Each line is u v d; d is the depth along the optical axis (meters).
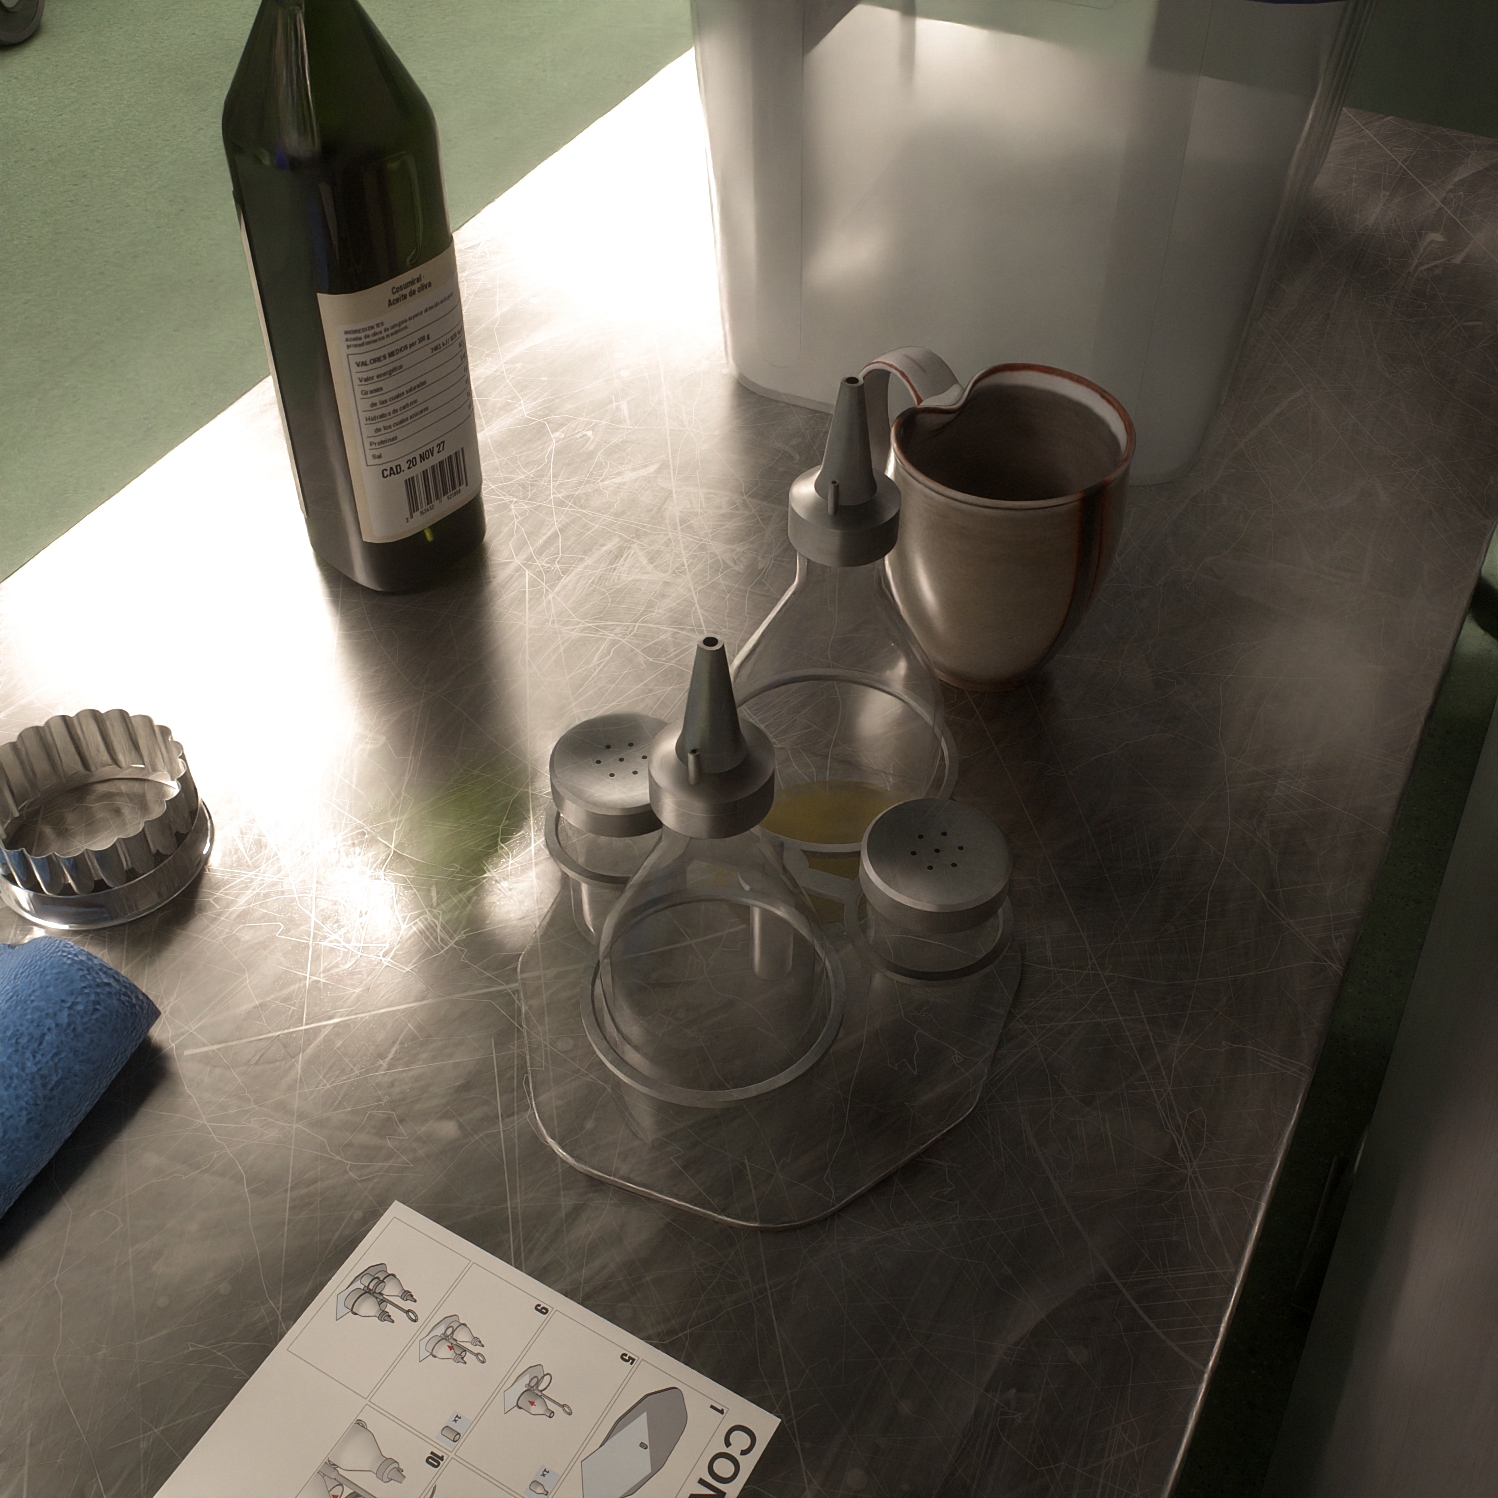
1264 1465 0.756
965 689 0.667
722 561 0.720
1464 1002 0.556
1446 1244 0.409
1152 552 0.728
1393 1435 0.384
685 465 0.768
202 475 0.758
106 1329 0.479
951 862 0.497
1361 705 0.663
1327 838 0.614
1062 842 0.611
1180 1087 0.539
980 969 0.505
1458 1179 0.428
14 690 0.660
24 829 0.610
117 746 0.614
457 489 0.690
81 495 1.240
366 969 0.568
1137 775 0.635
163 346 1.379
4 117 1.661
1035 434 0.654
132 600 0.698
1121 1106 0.534
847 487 0.481
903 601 0.636
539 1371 0.471
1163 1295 0.489
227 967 0.568
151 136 1.637
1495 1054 0.444
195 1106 0.530
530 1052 0.541
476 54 1.774
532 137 1.644
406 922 0.582
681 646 0.682
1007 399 0.645
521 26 1.825
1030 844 0.610
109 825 0.611
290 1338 0.477
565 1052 0.541
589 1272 0.492
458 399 0.666
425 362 0.643
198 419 1.308
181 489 0.751
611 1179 0.510
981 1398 0.468
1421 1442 0.348
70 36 1.794
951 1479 0.452
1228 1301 0.488
